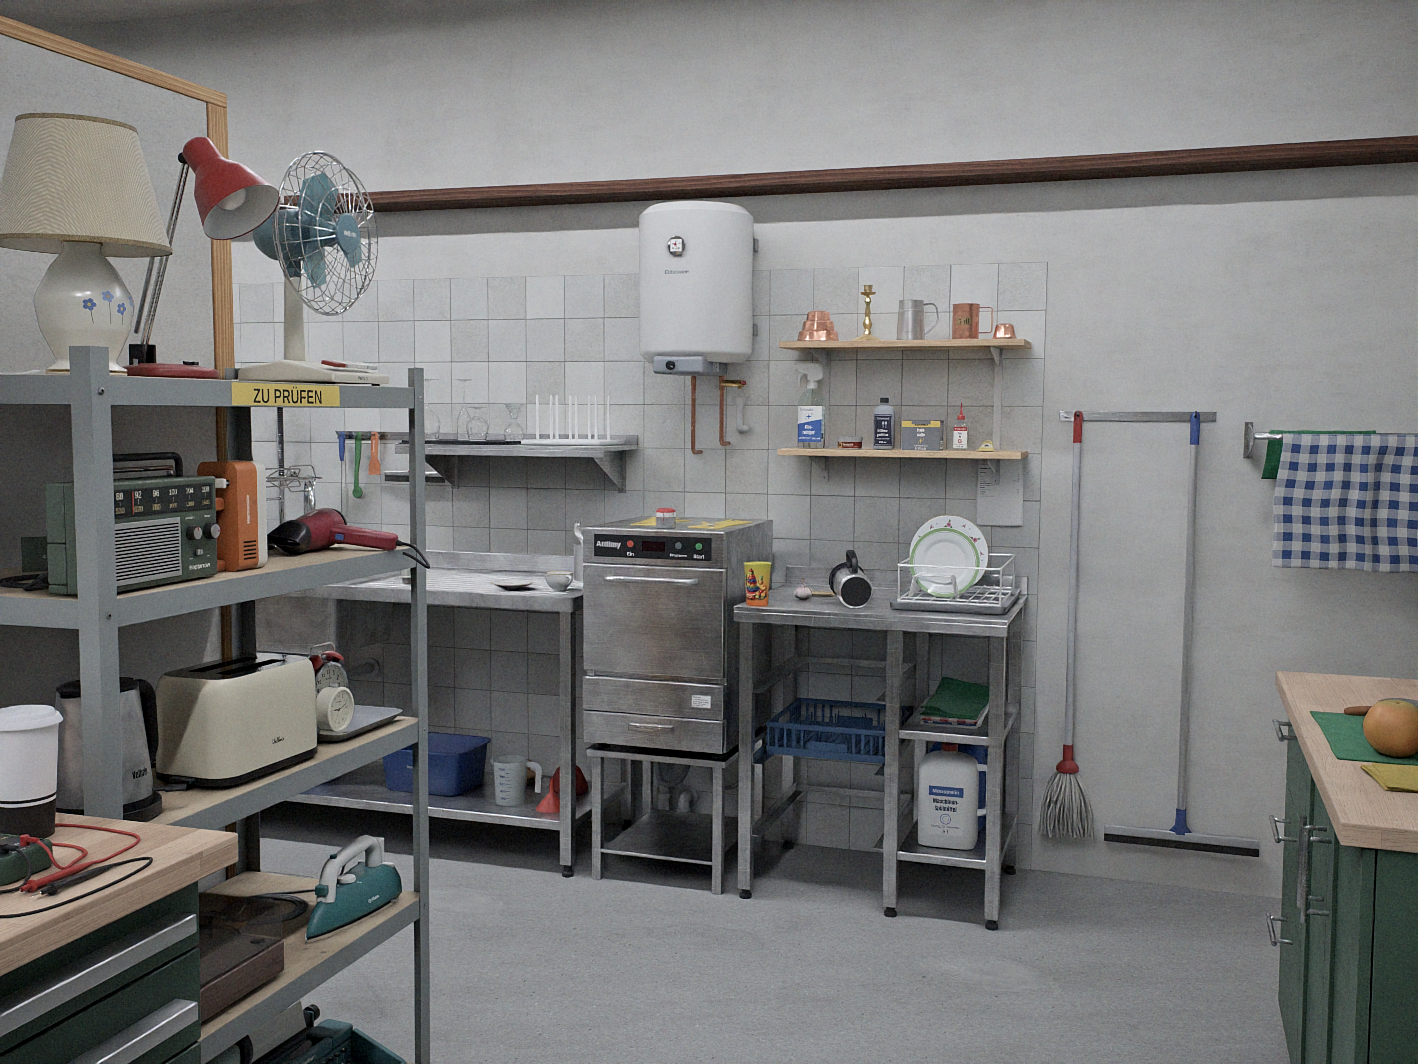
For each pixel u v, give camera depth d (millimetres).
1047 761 4402
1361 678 3122
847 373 4497
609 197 4639
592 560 4187
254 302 5198
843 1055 3154
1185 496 4205
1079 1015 3377
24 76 2385
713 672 4091
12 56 2360
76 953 1647
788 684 4575
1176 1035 3278
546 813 4407
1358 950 2037
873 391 4475
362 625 4738
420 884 2823
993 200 4314
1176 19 4106
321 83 5039
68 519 1972
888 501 4489
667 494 4732
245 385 2232
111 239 1981
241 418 2908
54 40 2440
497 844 4660
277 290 5161
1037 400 4313
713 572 4065
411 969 3622
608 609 4183
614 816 4896
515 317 4861
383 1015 3349
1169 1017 3374
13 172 1980
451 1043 3203
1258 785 4207
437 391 4983
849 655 4573
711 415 4658
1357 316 4016
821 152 4474
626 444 4754
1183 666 4199
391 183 4982
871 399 4479
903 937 3861
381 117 4972
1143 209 4176
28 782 1811
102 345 2054
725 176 4430
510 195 4674
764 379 4589
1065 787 4288
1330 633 4108
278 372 2539
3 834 1748
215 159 2228
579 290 4774
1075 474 4239
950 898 4174
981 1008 3409
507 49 4795
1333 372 4048
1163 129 4141
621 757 4237
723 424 4561
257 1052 2742
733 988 3512
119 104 2596
